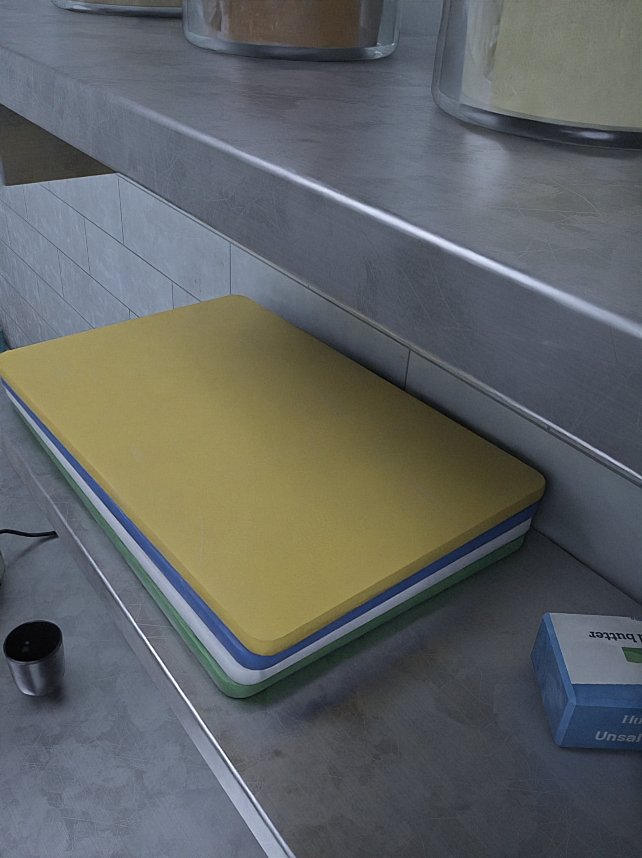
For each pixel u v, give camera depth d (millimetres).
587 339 145
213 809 922
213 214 248
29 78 351
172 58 370
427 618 503
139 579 514
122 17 513
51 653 996
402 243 179
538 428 562
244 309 761
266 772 405
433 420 605
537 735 433
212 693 444
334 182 201
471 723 437
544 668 449
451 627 497
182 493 510
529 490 534
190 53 388
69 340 685
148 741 993
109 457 539
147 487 513
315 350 695
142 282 1087
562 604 520
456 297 170
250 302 776
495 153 239
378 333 683
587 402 149
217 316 744
